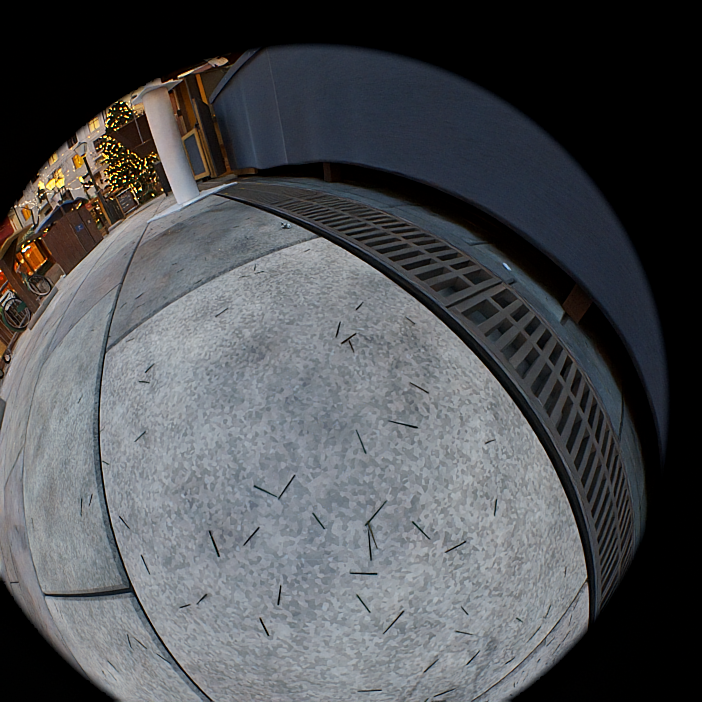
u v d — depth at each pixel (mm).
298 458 148
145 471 152
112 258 558
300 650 85
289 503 135
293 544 123
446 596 92
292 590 109
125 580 108
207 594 107
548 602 53
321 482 140
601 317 191
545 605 53
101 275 471
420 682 53
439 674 54
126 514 135
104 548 118
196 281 268
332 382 171
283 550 122
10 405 302
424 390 159
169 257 347
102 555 114
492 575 91
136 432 169
